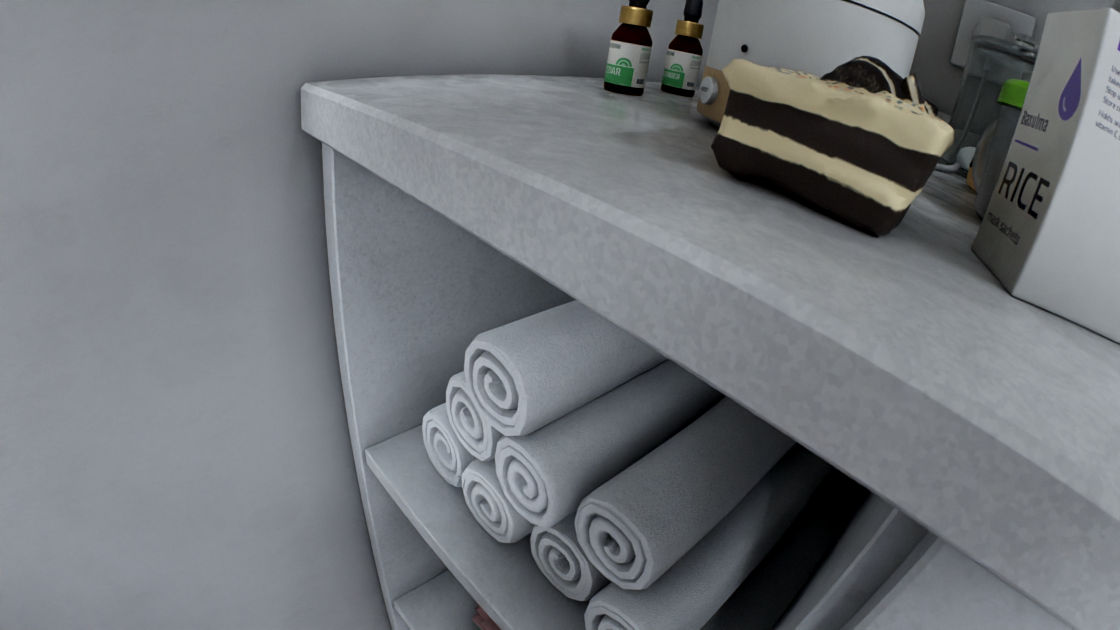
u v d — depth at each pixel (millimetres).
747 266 110
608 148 185
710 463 291
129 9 176
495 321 447
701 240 119
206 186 254
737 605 330
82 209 205
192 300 278
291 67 257
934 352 91
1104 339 121
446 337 415
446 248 373
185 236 258
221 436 332
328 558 472
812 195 156
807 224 146
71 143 186
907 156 132
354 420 387
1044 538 69
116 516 286
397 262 349
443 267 380
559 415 297
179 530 333
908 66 217
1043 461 69
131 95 199
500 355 272
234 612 408
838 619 143
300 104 272
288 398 363
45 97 165
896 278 122
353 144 224
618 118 246
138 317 255
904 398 87
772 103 152
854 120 138
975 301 121
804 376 102
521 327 290
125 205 223
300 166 292
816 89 141
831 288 108
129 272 240
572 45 389
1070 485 65
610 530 263
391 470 393
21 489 223
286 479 393
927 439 85
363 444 404
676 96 383
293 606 465
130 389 267
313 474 412
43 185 183
